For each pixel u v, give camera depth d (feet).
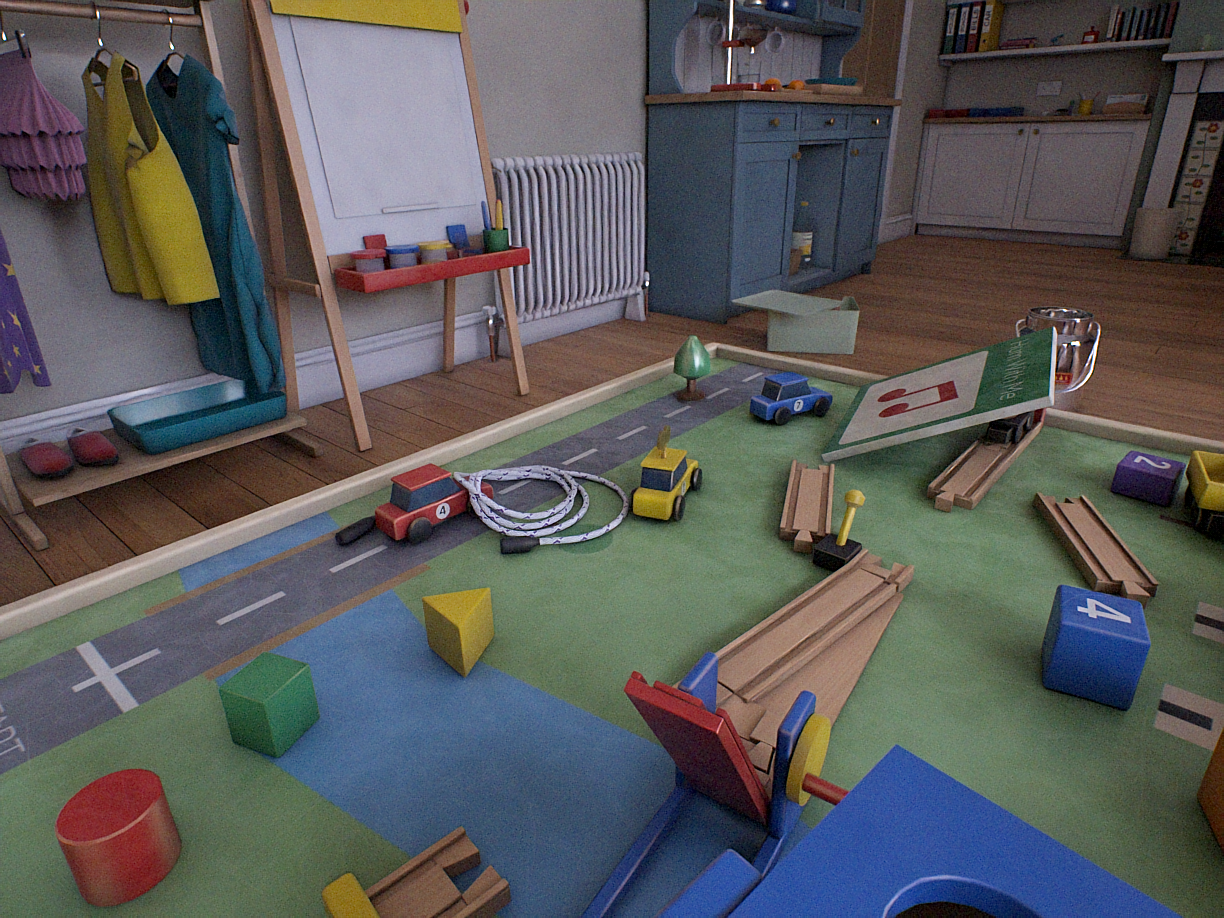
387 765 1.306
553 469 2.364
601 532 2.032
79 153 4.577
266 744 1.316
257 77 5.626
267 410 5.969
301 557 1.955
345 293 7.427
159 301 6.178
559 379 8.087
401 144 6.288
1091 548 1.868
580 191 8.966
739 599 1.754
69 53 5.344
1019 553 1.926
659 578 1.840
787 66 12.282
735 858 0.647
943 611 1.700
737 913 0.599
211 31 5.300
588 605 1.739
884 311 10.872
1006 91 17.248
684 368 2.981
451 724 1.395
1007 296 11.718
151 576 1.864
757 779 1.037
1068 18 16.095
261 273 5.552
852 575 1.771
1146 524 2.056
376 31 6.024
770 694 1.441
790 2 10.935
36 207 5.416
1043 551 1.933
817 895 0.612
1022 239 17.114
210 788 1.265
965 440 2.623
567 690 1.476
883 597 1.698
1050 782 1.253
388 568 1.899
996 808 0.687
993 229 17.448
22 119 4.337
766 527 2.069
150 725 1.403
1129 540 1.978
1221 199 15.184
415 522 1.980
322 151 5.788
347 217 6.006
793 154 10.397
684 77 10.370
